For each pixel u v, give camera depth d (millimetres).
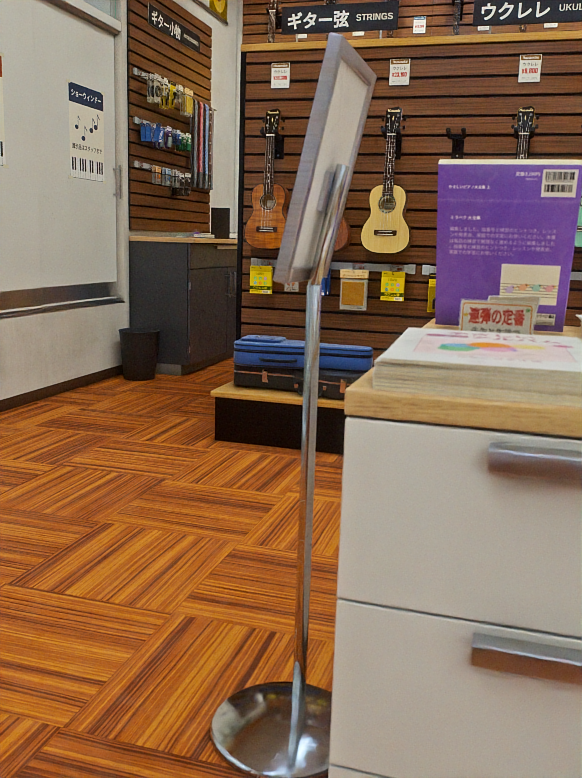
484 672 798
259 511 2460
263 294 3435
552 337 1007
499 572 774
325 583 1958
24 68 3673
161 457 3022
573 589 756
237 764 1259
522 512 757
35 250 3880
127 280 4768
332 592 1910
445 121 3083
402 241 3081
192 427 3513
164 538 2215
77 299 4331
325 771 1251
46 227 3992
